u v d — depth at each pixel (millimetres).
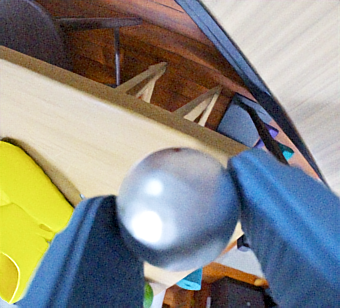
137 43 711
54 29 344
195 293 2134
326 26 108
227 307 1502
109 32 706
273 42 123
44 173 166
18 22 350
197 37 649
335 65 120
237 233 148
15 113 130
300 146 263
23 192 139
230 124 808
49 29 345
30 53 392
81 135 125
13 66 105
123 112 106
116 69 642
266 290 1781
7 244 124
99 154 132
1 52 113
